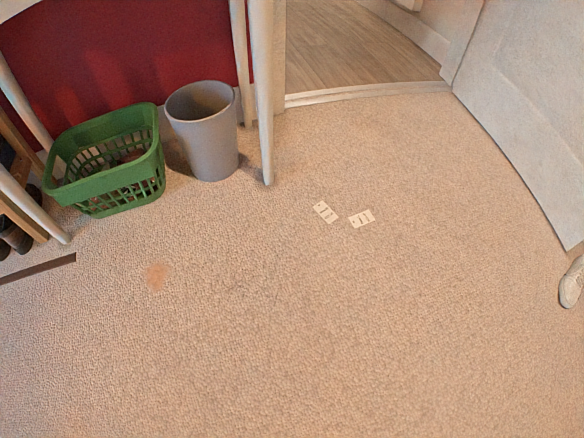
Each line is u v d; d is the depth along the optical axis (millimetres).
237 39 672
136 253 745
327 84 1112
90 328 640
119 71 682
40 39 487
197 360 619
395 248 757
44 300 667
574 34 456
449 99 1111
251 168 884
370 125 990
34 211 597
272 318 669
